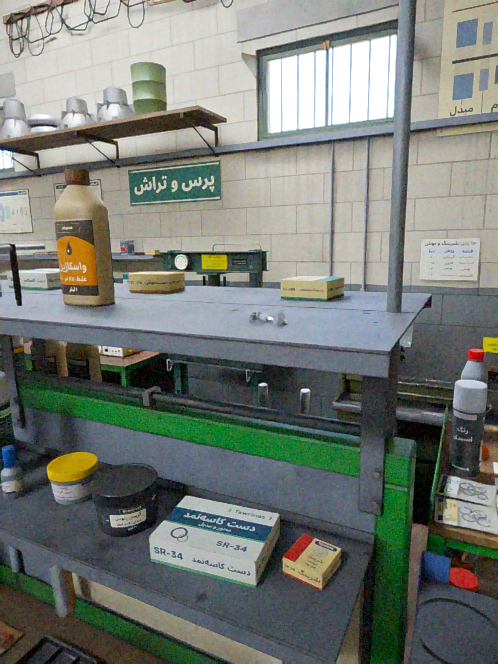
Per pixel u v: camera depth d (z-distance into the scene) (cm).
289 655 50.8
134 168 372.2
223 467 81.2
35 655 98.0
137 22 344.9
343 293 84.6
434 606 57.6
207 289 100.2
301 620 53.6
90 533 70.3
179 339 54.0
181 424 83.1
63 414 97.5
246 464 78.9
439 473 101.3
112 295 79.4
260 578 60.1
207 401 83.1
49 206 422.8
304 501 75.1
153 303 79.4
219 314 66.3
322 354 46.3
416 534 135.8
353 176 296.7
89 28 365.1
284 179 317.8
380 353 43.6
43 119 357.2
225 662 90.6
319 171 305.9
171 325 58.5
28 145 382.8
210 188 343.9
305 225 317.5
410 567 122.4
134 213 381.0
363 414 66.4
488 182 263.9
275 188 322.0
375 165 289.5
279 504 77.4
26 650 99.7
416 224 285.5
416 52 267.3
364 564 62.5
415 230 286.4
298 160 310.8
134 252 384.3
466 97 259.9
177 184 356.0
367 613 73.9
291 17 293.9
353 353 44.8
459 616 56.1
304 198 314.1
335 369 46.0
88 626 105.6
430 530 83.6
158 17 336.4
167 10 332.1
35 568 114.1
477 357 115.7
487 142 260.3
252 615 54.4
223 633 54.7
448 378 286.4
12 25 394.4
